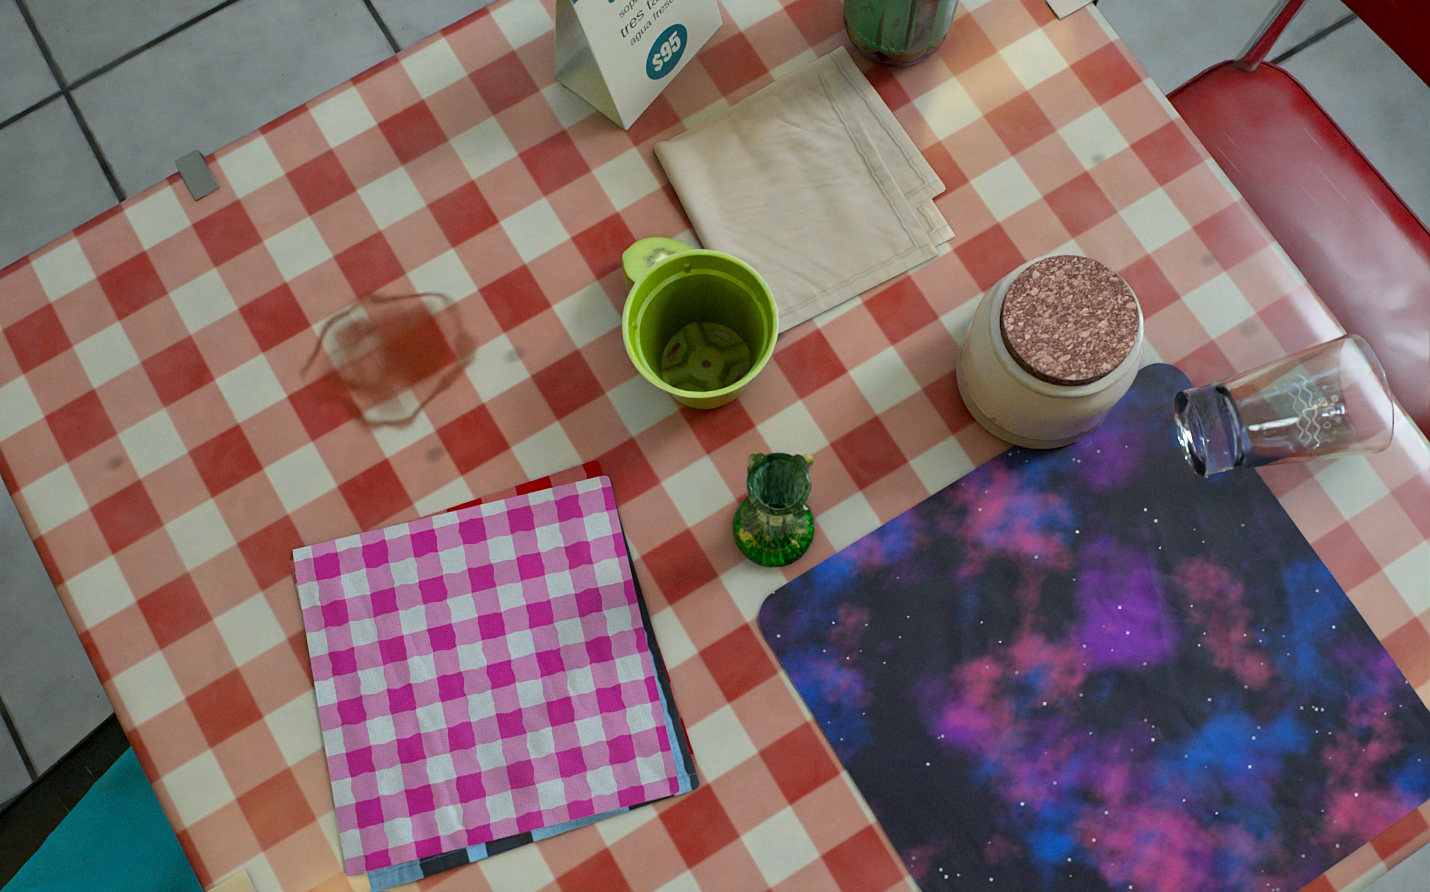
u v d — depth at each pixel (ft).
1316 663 2.758
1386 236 4.013
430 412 2.929
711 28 3.116
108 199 5.747
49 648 5.285
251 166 3.078
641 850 2.699
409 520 2.871
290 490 2.892
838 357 2.943
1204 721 2.735
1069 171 3.039
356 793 2.726
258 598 2.837
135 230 3.045
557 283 2.996
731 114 3.081
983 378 2.697
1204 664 2.762
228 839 2.718
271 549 2.862
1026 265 2.660
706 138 3.050
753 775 2.730
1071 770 2.716
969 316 2.960
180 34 5.934
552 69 3.124
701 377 2.921
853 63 3.101
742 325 2.893
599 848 2.701
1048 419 2.671
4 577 5.357
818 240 2.995
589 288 2.991
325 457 2.908
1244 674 2.756
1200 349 2.932
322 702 2.771
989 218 3.015
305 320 2.985
